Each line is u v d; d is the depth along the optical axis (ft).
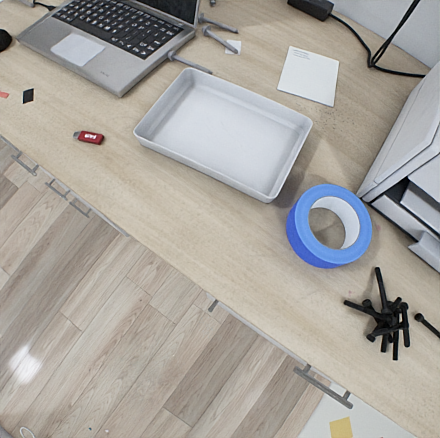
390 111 1.372
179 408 3.630
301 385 3.784
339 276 1.134
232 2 1.520
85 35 1.327
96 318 3.840
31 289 3.868
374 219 1.205
